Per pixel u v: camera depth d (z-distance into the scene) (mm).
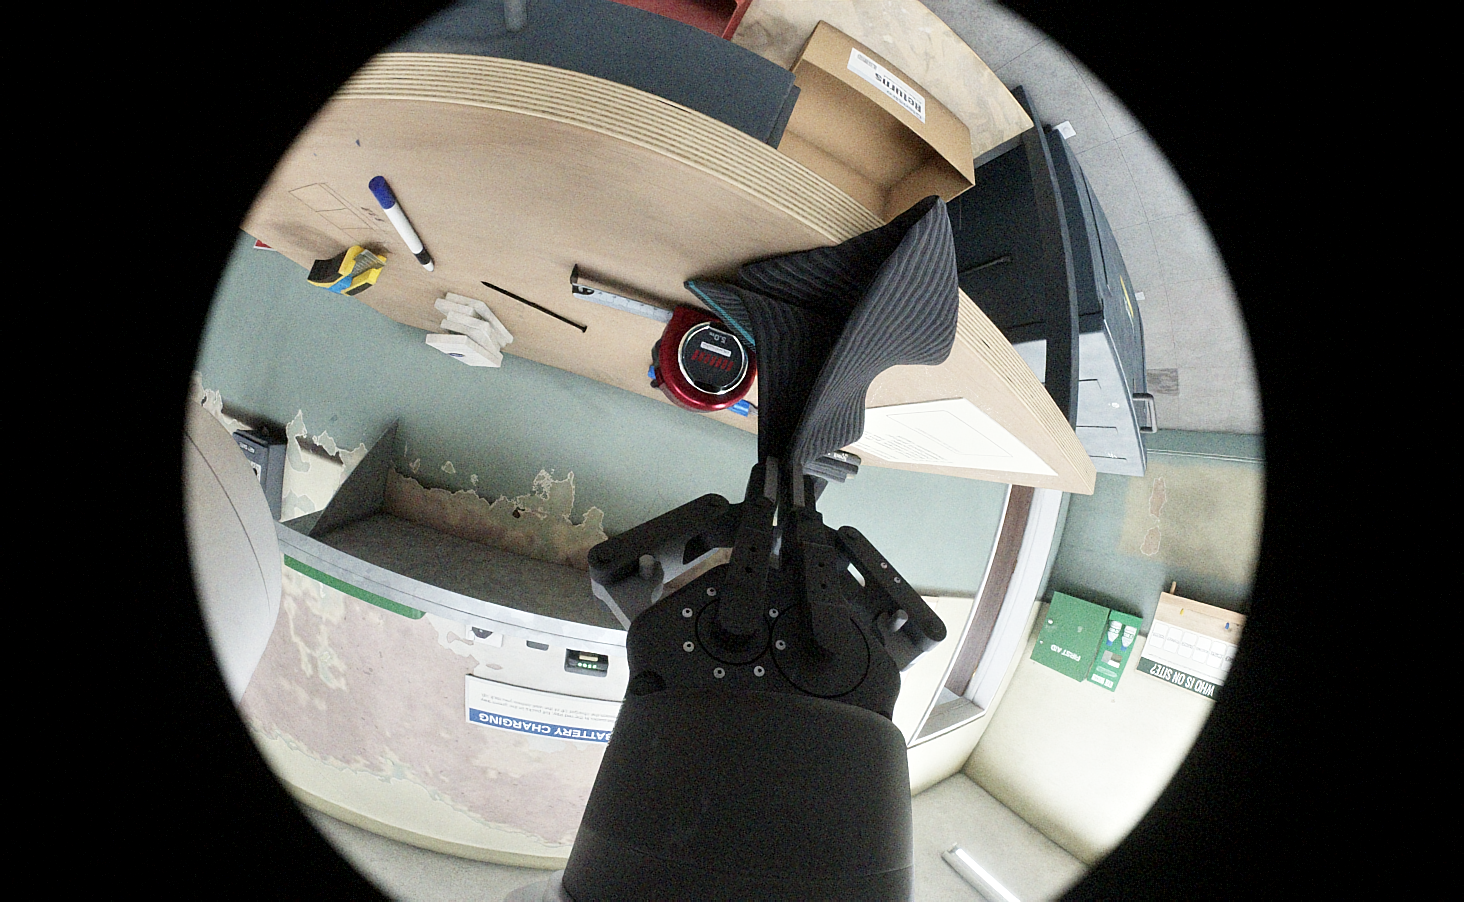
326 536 322
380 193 98
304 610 420
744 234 131
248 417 336
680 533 116
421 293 290
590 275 204
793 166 111
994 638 1665
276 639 375
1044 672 1424
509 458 599
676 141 94
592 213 134
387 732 499
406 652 531
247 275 272
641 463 692
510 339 424
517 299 262
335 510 349
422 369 515
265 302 318
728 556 778
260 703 318
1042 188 314
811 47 277
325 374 424
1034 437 221
